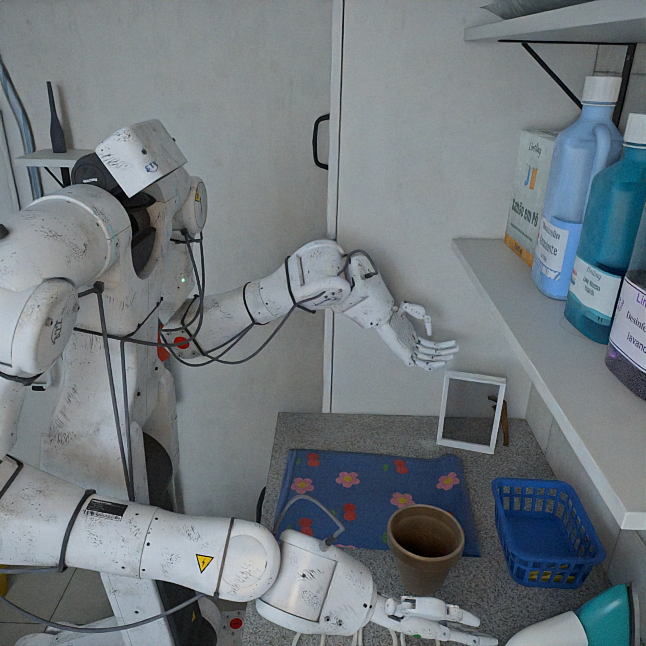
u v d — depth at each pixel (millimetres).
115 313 725
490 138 1064
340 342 1243
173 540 643
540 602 865
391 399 1301
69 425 775
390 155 1079
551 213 827
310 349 1802
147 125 699
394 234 1142
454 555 817
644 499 459
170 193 822
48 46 1457
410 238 1145
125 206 707
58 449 788
